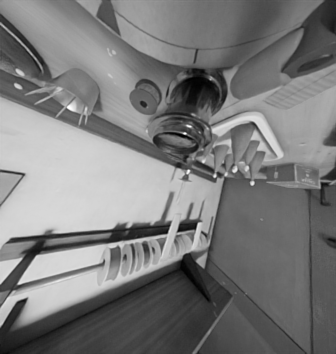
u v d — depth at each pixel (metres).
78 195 0.258
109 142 0.300
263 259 0.460
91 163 0.274
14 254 0.192
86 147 0.266
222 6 0.052
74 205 0.254
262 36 0.059
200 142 0.123
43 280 0.174
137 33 0.069
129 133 0.320
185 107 0.114
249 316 0.426
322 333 0.299
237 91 0.051
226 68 0.114
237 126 0.191
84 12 0.096
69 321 0.252
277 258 0.427
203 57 0.073
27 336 0.212
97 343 0.228
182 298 0.361
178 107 0.116
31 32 0.120
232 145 0.191
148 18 0.061
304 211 0.421
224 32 0.060
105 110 0.238
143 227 0.374
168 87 0.148
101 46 0.119
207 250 0.668
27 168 0.208
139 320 0.280
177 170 0.479
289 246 0.414
